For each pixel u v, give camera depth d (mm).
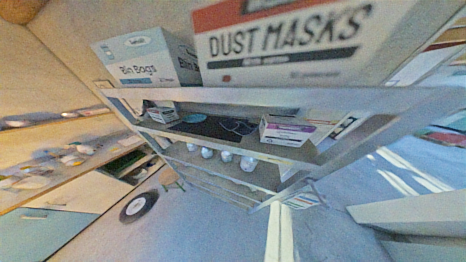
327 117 421
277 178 480
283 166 766
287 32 133
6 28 664
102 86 898
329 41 126
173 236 889
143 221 991
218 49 175
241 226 948
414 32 232
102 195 952
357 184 1337
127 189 1158
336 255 781
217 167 548
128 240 869
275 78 174
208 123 481
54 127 909
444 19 211
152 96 265
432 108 106
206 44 176
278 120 281
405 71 1529
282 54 150
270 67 166
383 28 107
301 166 245
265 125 277
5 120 723
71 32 603
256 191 659
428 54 1348
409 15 221
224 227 943
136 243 852
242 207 1023
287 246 827
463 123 2672
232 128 412
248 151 281
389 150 2019
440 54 1253
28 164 829
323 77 151
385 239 859
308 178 262
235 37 156
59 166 849
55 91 873
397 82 1589
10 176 616
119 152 1023
